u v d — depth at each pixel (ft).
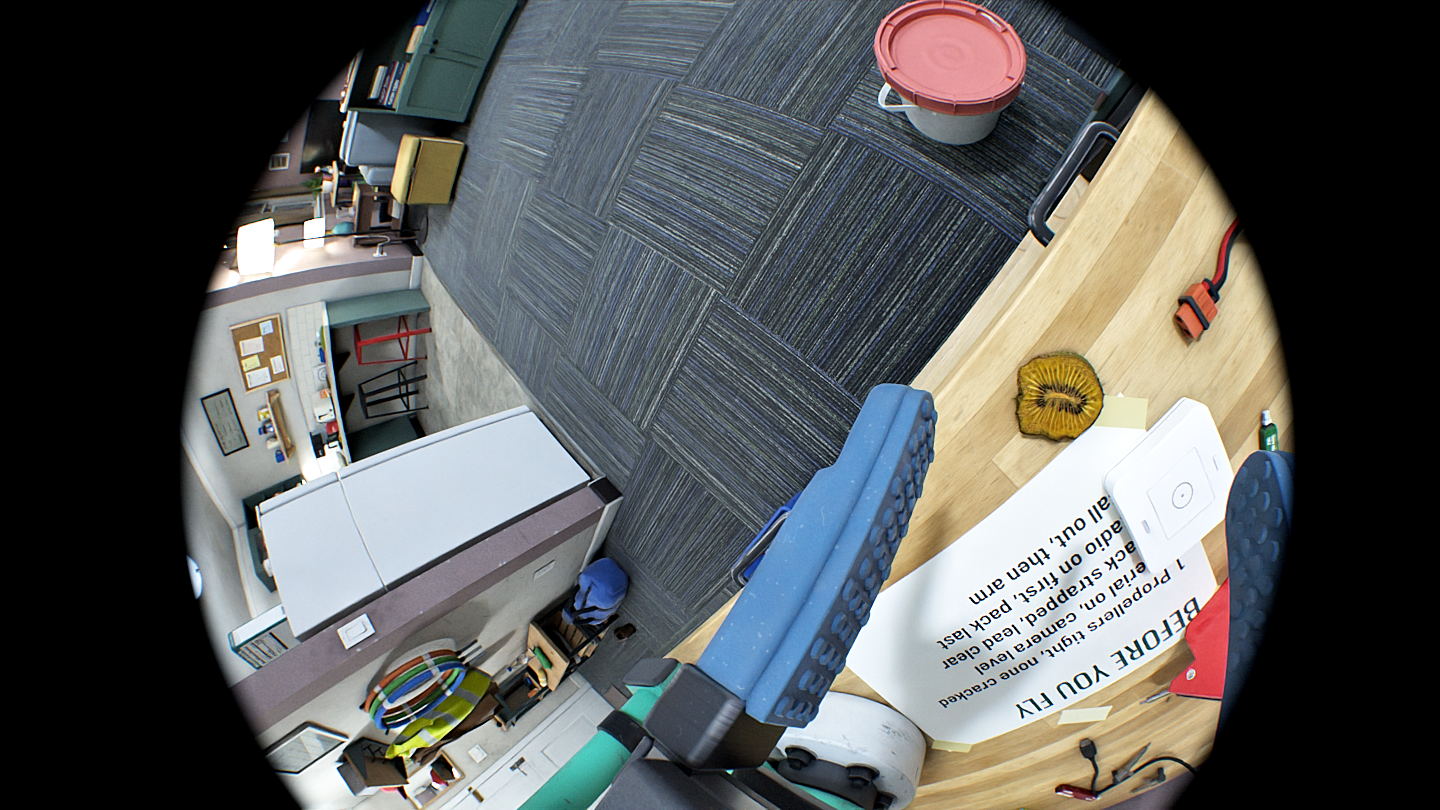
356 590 2.446
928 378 1.721
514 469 4.728
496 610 4.252
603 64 3.053
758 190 3.017
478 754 6.121
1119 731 0.440
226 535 3.881
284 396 5.121
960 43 1.188
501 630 4.857
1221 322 0.218
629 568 5.890
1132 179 0.233
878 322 2.986
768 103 2.592
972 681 0.615
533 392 5.686
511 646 5.772
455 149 4.576
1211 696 0.200
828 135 2.515
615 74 3.061
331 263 4.721
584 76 3.234
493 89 4.029
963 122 1.669
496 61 3.755
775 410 3.747
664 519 5.056
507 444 4.939
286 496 2.327
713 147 3.018
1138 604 0.396
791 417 3.689
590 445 5.331
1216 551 0.288
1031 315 0.399
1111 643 0.437
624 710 0.593
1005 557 0.521
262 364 4.101
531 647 6.228
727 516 4.499
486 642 4.632
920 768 0.655
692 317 3.835
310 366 5.530
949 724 0.675
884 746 0.643
